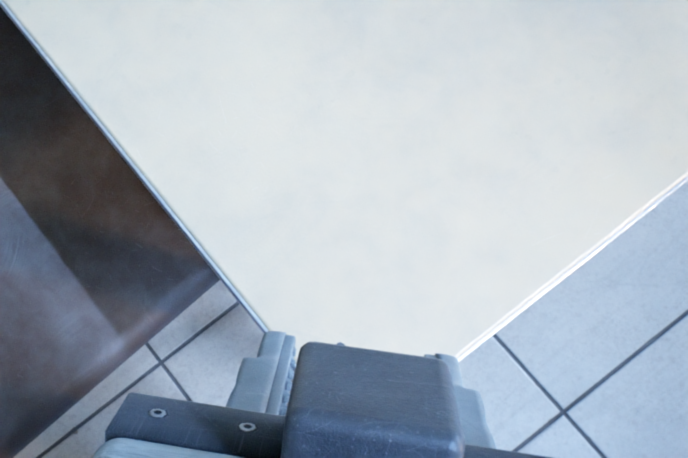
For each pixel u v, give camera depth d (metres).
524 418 1.130
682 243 1.159
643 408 1.115
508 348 1.155
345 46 0.484
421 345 0.438
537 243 0.443
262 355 0.252
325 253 0.456
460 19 0.479
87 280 0.766
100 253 0.770
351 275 0.452
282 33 0.491
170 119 0.487
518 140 0.458
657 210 1.174
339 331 0.445
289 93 0.482
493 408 1.138
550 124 0.458
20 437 0.744
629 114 0.454
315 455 0.147
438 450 0.142
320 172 0.468
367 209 0.459
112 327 0.752
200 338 1.211
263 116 0.480
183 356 1.208
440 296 0.443
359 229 0.457
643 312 1.144
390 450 0.144
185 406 0.190
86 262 0.770
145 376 1.208
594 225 0.442
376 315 0.445
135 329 0.751
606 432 1.113
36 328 0.761
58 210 0.786
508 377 1.145
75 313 0.759
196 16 0.501
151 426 0.181
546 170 0.452
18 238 0.784
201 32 0.498
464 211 0.452
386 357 0.171
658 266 1.156
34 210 0.789
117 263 0.766
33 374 0.751
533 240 0.444
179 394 1.196
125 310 0.754
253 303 0.455
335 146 0.470
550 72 0.465
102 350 0.749
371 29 0.485
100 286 0.763
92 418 1.203
